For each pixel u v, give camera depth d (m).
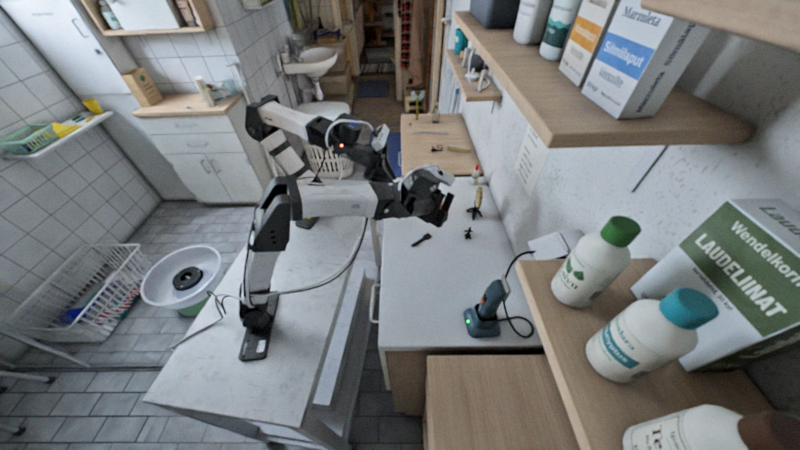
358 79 4.527
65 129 1.664
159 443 1.262
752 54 0.276
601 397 0.273
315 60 2.826
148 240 2.151
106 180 2.017
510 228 0.902
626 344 0.245
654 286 0.320
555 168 0.632
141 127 1.991
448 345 0.684
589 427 0.256
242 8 1.871
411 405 1.146
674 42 0.244
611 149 0.463
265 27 2.189
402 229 0.963
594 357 0.284
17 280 1.542
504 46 0.501
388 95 3.987
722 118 0.288
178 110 1.766
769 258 0.219
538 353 0.713
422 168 0.637
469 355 0.666
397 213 0.636
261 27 2.125
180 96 1.934
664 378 0.282
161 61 1.827
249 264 0.549
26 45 1.597
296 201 0.507
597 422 0.259
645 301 0.243
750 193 0.280
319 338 0.755
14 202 1.535
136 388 1.420
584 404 0.269
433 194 0.736
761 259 0.224
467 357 0.662
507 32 0.572
